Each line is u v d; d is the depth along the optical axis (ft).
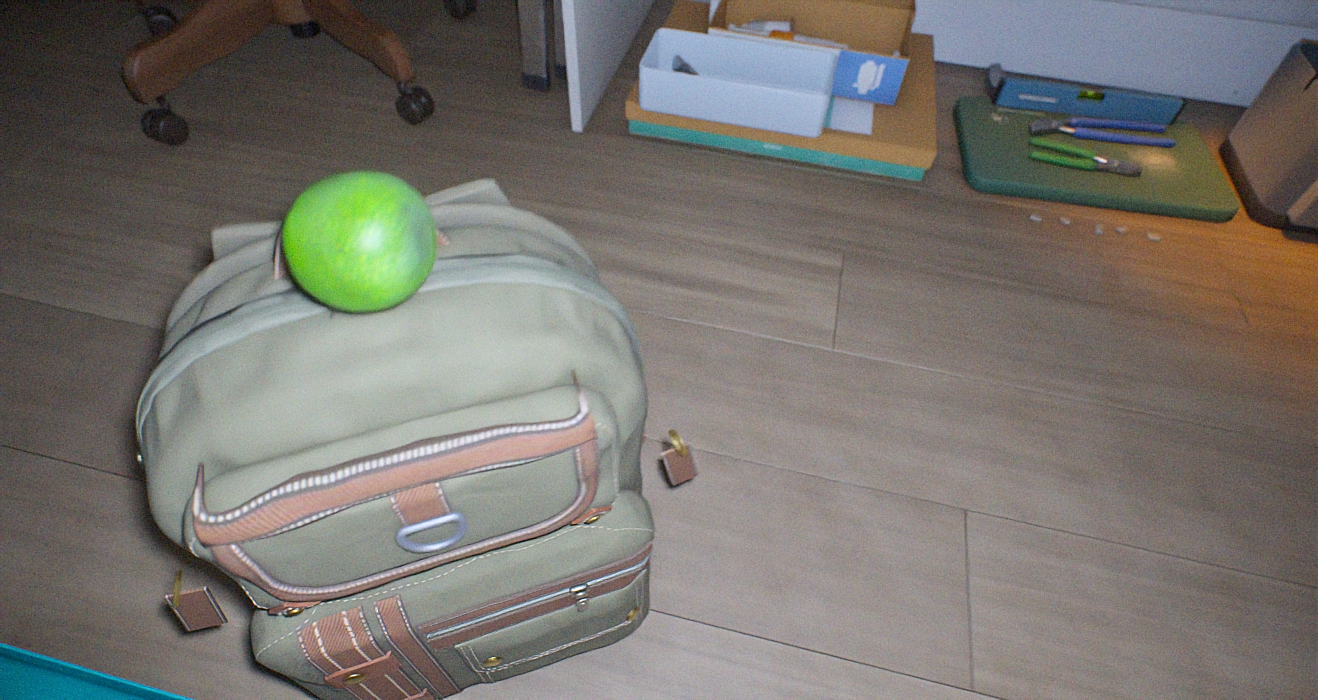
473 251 1.328
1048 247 3.416
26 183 3.450
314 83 4.117
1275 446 2.716
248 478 1.118
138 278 3.070
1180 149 3.835
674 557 2.344
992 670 2.150
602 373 1.347
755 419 2.711
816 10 4.053
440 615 1.527
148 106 3.908
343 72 4.205
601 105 4.075
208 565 2.271
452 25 4.623
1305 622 2.279
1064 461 2.639
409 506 1.188
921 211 3.558
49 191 3.418
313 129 3.824
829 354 2.933
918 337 3.011
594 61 3.854
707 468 2.565
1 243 3.178
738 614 2.231
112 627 2.139
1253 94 4.266
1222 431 2.752
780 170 3.736
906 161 3.619
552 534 1.575
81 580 2.226
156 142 3.699
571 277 1.382
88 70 4.121
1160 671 2.165
